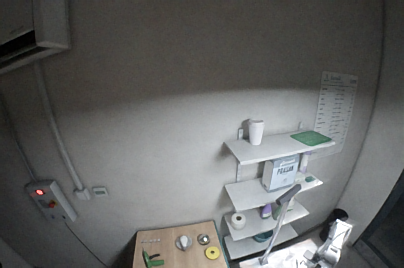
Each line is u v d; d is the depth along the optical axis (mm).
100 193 824
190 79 707
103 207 890
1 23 256
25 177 681
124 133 740
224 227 1204
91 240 1001
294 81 816
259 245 1117
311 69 805
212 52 676
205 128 821
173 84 700
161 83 687
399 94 804
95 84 617
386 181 985
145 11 542
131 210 942
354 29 741
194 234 1002
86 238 983
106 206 892
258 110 842
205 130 825
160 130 775
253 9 619
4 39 286
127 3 509
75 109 634
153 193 919
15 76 474
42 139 637
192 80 711
